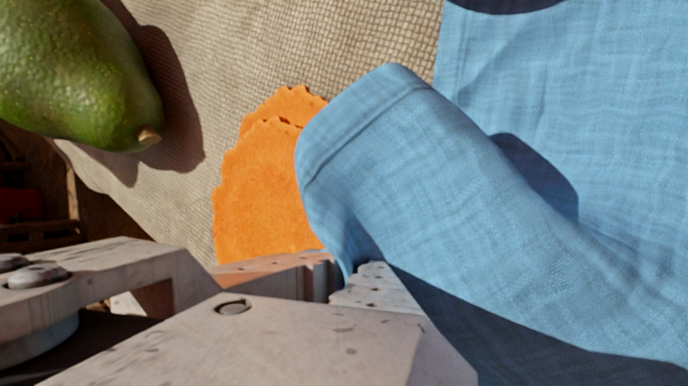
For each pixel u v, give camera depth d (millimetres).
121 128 213
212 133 228
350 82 170
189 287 64
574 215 100
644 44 109
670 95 104
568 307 83
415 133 94
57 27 207
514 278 85
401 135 96
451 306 93
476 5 135
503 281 86
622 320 82
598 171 113
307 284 96
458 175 90
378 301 69
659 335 82
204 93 231
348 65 170
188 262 63
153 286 63
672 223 97
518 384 97
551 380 92
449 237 92
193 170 241
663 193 101
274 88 196
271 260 99
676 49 104
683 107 102
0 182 2757
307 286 96
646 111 108
